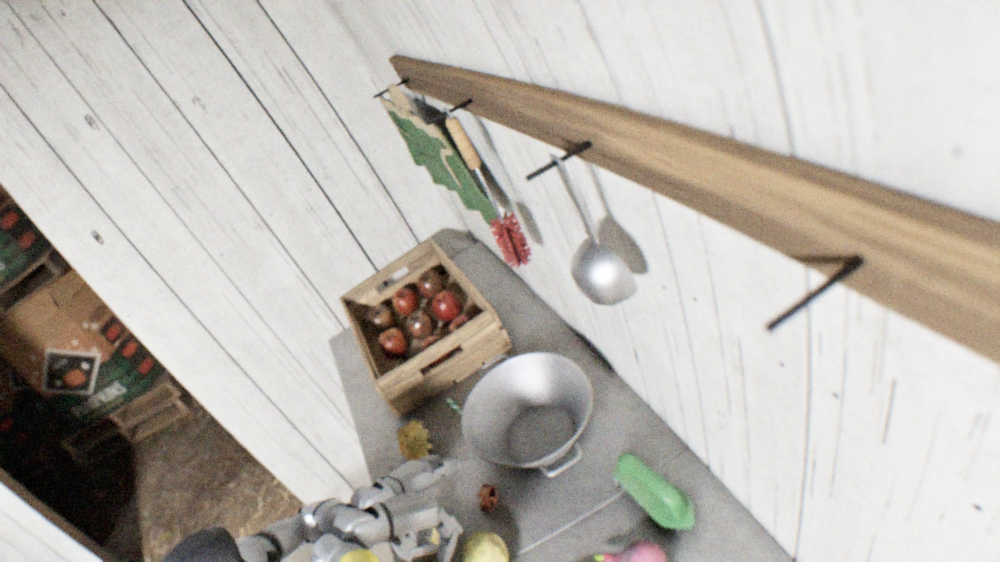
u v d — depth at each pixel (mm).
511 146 772
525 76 577
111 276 1629
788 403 342
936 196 149
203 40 1385
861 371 240
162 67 1411
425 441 1018
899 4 132
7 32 1382
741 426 449
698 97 304
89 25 1373
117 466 3326
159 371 3427
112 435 3449
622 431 748
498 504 812
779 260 291
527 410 926
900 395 209
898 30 138
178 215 1554
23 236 3092
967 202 134
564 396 863
